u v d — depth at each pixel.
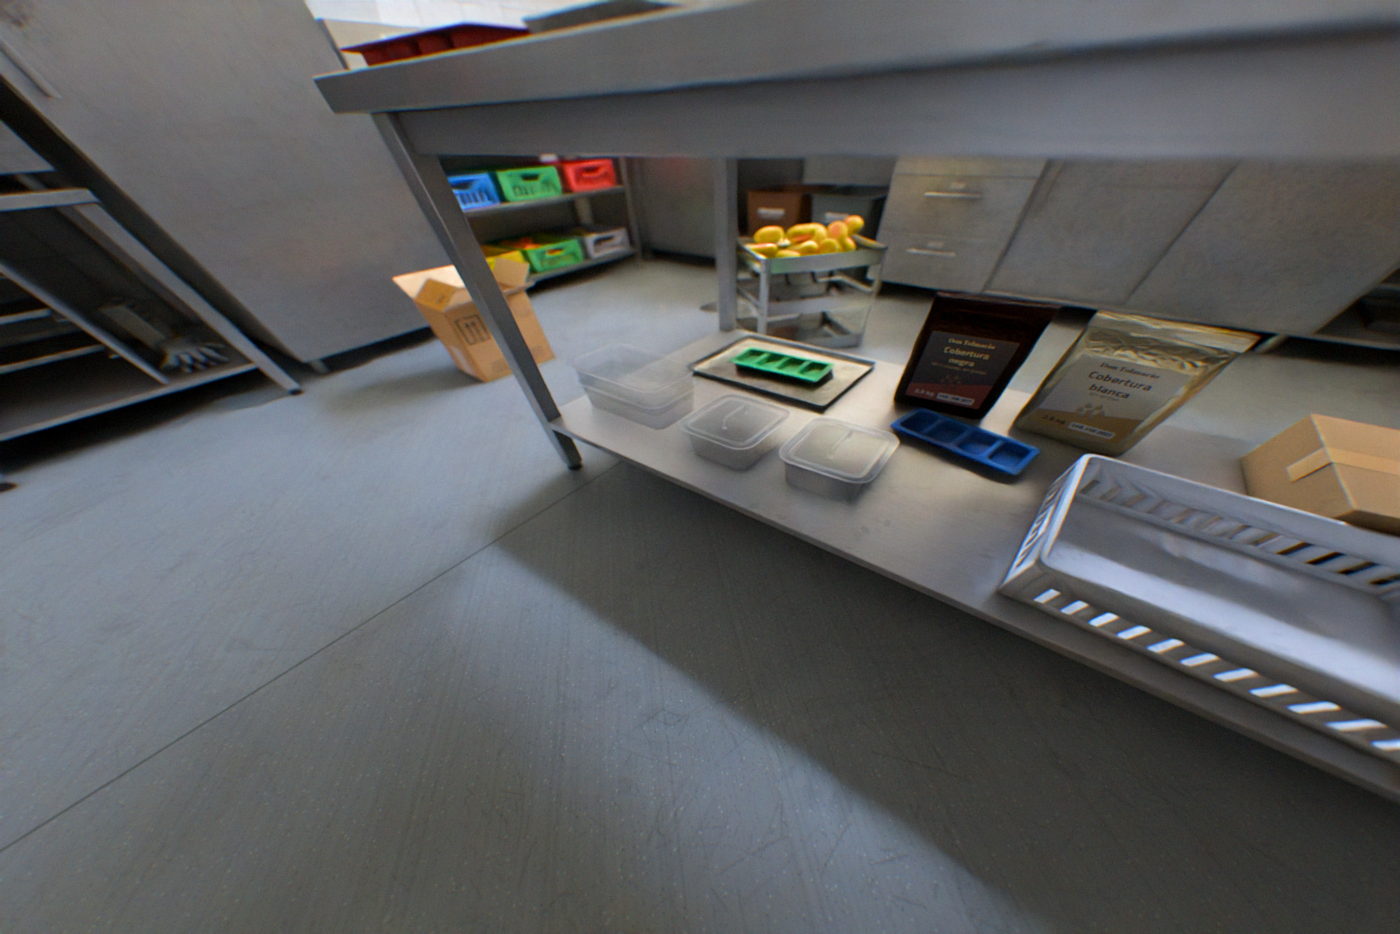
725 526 0.978
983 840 0.546
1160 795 0.575
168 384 1.304
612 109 0.372
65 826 0.587
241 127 1.166
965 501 0.744
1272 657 0.425
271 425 1.380
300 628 0.810
